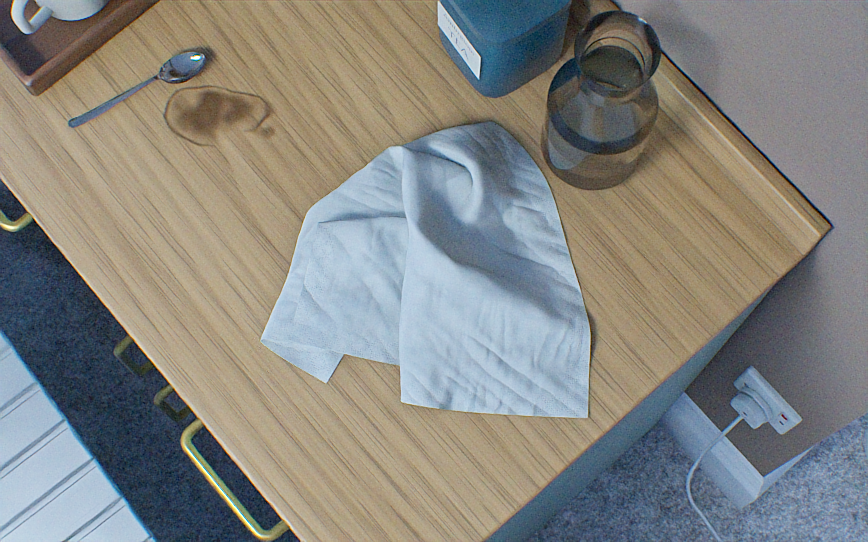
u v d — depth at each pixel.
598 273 1.308
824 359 1.496
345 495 1.254
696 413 2.018
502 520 1.248
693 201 1.326
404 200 1.271
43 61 1.357
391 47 1.367
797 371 1.588
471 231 1.302
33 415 1.444
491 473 1.259
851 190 1.188
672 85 1.294
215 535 2.132
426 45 1.368
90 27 1.366
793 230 1.291
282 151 1.339
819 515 2.141
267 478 1.257
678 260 1.311
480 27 1.233
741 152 1.276
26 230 2.259
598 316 1.297
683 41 1.256
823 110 1.134
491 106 1.351
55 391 2.190
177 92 1.355
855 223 1.223
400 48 1.367
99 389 2.191
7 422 1.442
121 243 1.315
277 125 1.346
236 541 2.130
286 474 1.258
